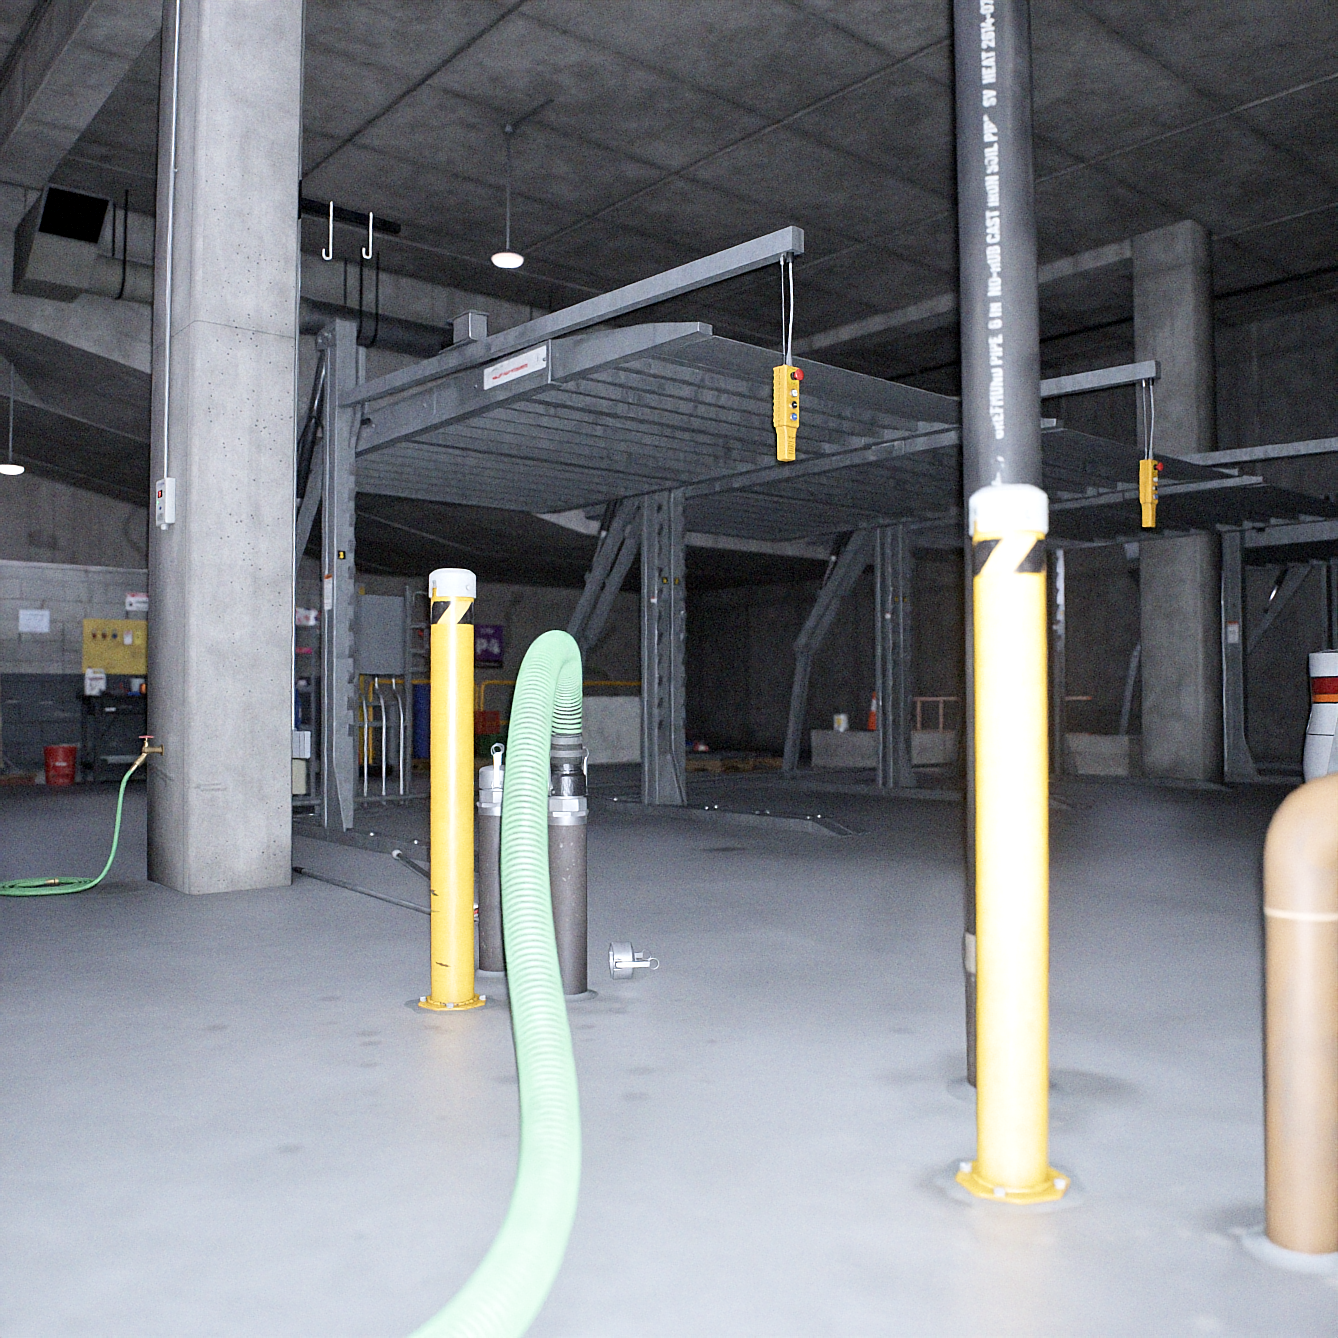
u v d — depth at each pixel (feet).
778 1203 6.352
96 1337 4.921
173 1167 6.804
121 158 32.143
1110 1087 8.201
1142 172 33.357
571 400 19.808
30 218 31.943
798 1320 5.120
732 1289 5.404
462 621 10.588
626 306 16.210
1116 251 38.544
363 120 30.302
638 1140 7.292
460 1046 9.302
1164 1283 5.388
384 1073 8.610
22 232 32.646
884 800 32.018
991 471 8.070
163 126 18.137
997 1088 6.454
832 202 35.603
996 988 6.473
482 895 11.796
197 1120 7.591
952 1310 5.188
